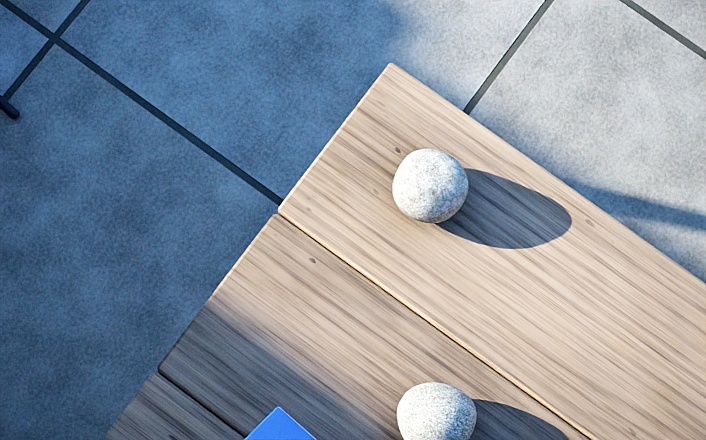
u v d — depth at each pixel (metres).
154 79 1.896
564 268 1.214
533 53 1.912
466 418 1.140
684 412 1.189
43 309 1.827
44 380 1.808
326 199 1.223
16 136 1.876
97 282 1.836
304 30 1.913
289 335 1.198
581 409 1.188
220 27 1.912
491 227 1.220
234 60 1.903
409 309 1.206
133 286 1.836
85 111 1.885
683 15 1.927
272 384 1.189
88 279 1.837
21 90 1.890
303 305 1.203
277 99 1.892
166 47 1.905
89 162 1.870
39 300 1.830
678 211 1.868
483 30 1.917
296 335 1.198
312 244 1.215
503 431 1.183
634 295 1.209
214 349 1.194
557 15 1.924
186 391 1.188
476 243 1.217
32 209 1.855
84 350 1.817
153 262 1.843
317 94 1.894
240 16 1.916
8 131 1.877
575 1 1.928
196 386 1.187
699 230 1.863
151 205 1.859
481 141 1.236
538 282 1.211
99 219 1.854
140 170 1.869
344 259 1.214
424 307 1.205
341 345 1.197
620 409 1.189
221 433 1.179
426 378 1.192
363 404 1.186
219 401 1.185
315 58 1.905
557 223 1.222
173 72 1.898
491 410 1.187
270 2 1.921
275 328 1.199
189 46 1.906
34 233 1.848
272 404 1.185
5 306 1.827
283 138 1.881
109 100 1.888
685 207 1.869
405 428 1.145
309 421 1.183
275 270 1.209
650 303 1.208
